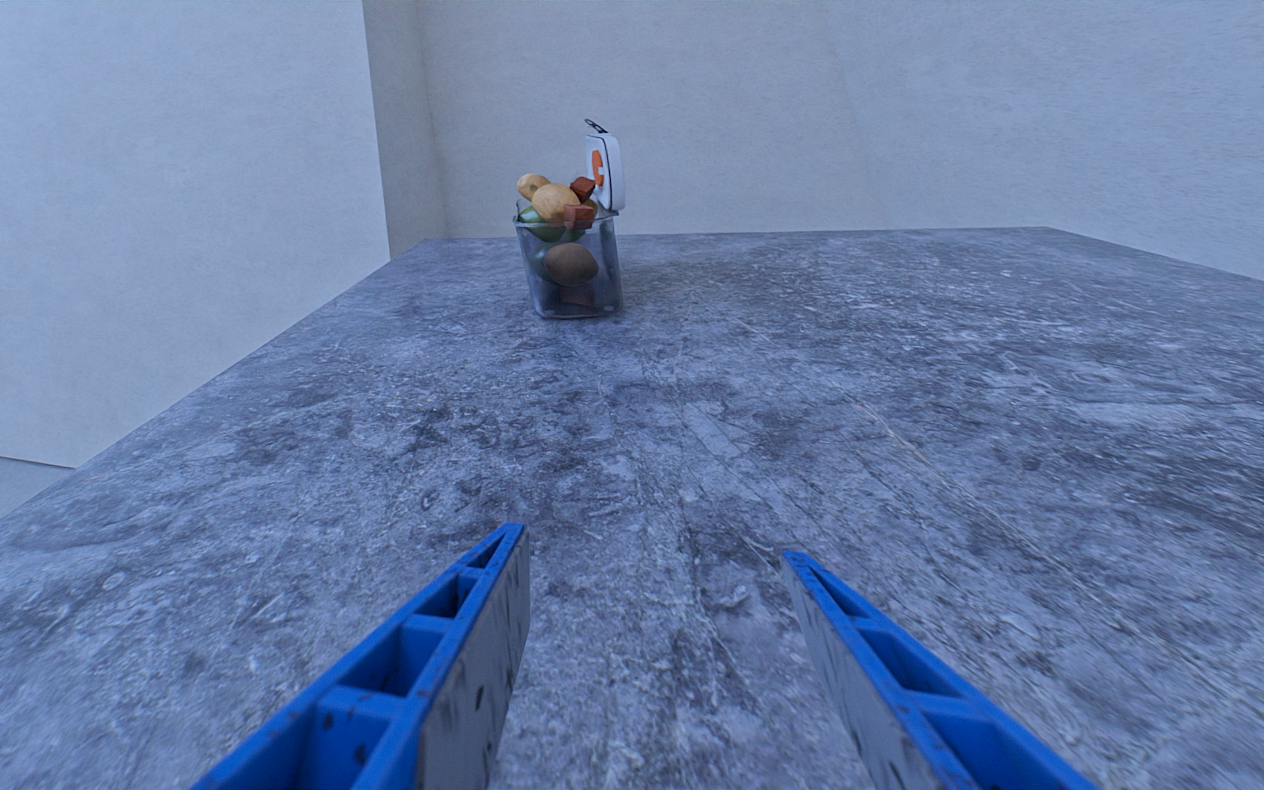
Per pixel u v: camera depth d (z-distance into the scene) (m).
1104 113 0.444
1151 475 0.162
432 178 1.064
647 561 0.148
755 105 0.934
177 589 0.153
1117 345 0.241
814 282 0.359
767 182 0.912
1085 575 0.132
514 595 0.068
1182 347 0.234
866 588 0.134
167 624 0.141
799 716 0.107
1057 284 0.318
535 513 0.170
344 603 0.143
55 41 1.118
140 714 0.119
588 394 0.240
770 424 0.205
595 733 0.108
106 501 0.195
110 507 0.191
